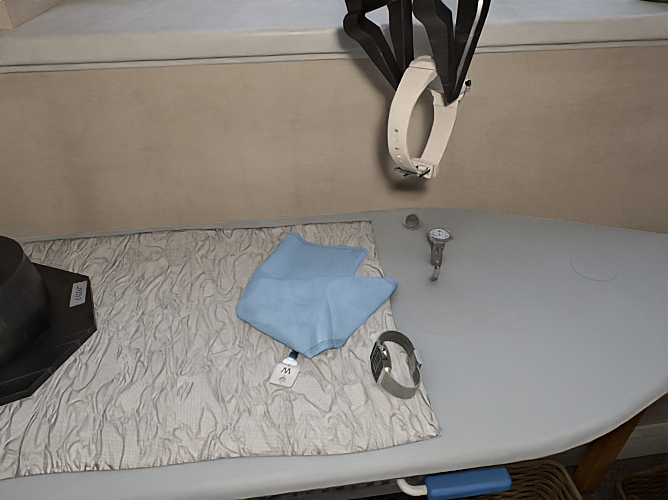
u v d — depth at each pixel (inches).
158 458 14.96
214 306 20.52
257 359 18.16
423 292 21.22
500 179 29.36
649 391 17.04
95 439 15.49
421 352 18.44
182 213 27.82
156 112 24.25
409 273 22.29
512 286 21.51
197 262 22.97
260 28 21.15
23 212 26.47
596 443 44.99
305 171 27.29
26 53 20.35
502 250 23.69
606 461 45.00
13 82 22.57
